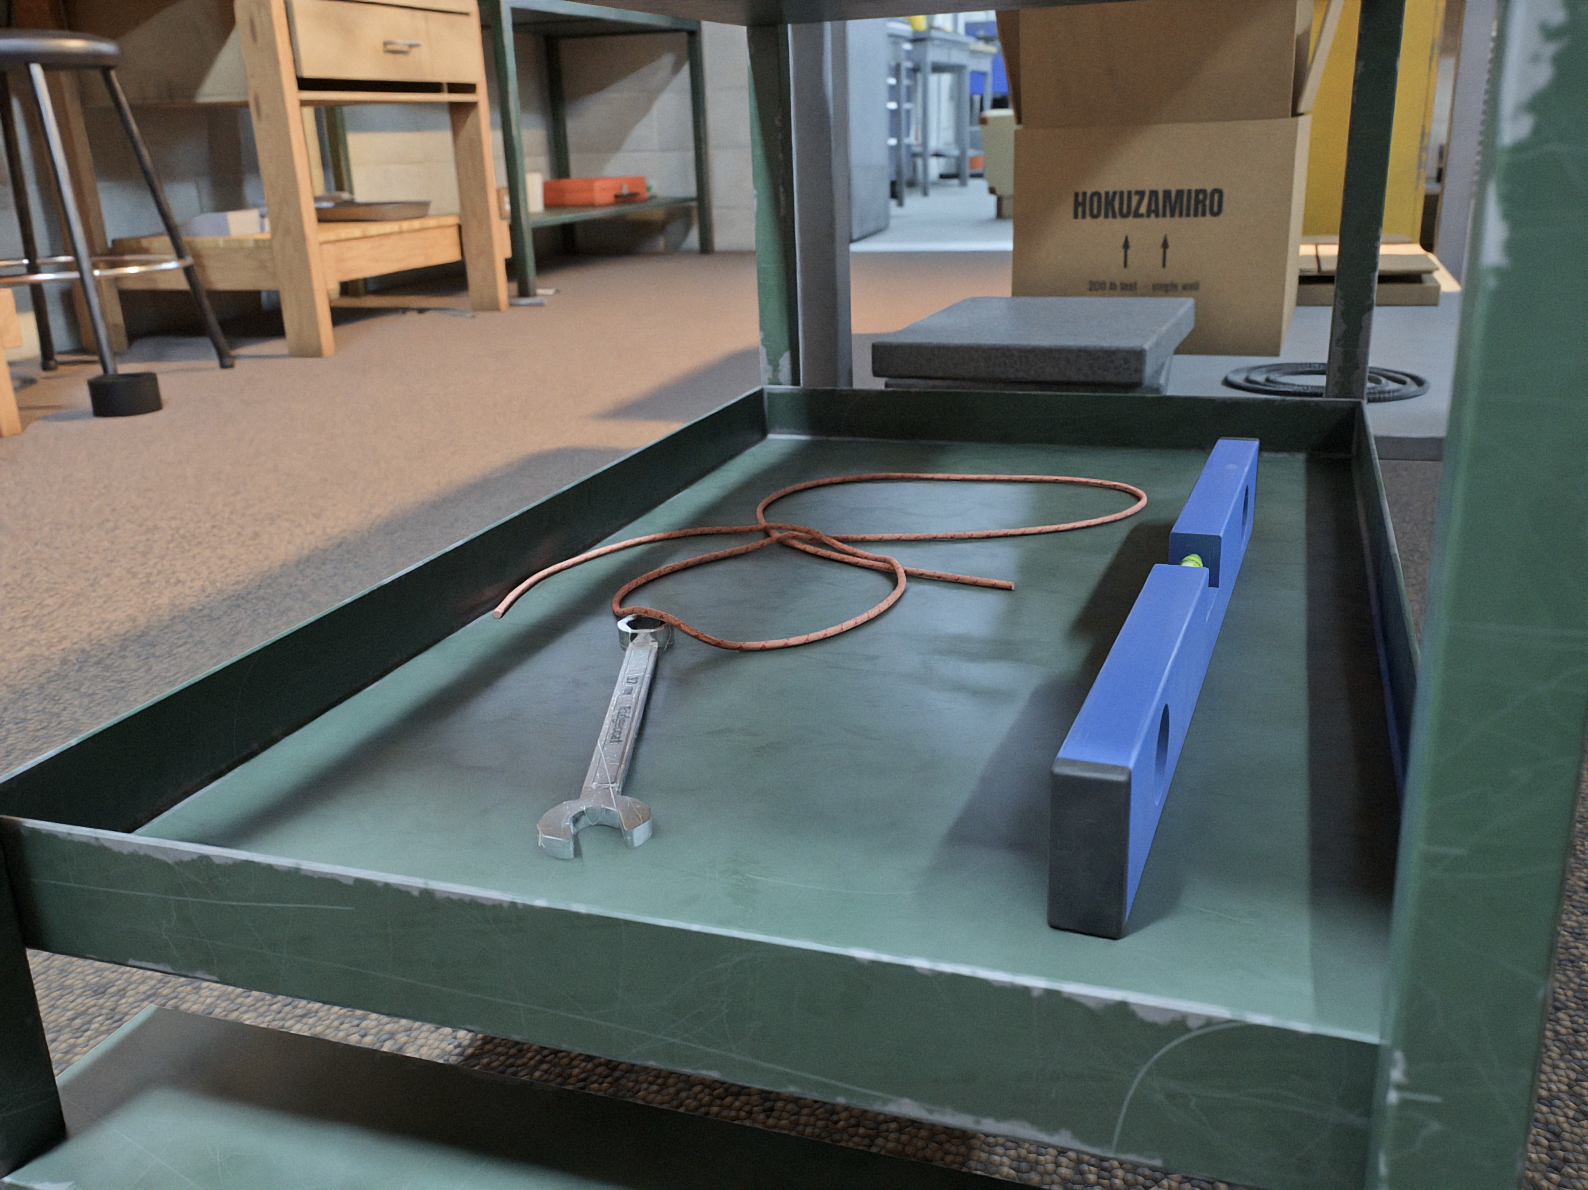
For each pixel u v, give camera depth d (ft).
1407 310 5.219
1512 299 0.731
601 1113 1.461
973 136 34.864
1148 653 1.564
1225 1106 1.026
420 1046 2.271
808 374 3.719
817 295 3.643
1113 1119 1.061
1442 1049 0.871
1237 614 2.169
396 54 10.045
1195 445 3.195
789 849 1.516
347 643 1.980
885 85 18.344
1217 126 4.240
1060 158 4.430
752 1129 1.429
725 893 1.434
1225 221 4.312
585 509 2.637
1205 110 4.232
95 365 9.565
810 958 1.107
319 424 7.312
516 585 2.413
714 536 2.692
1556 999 2.288
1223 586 2.088
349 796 1.680
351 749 1.810
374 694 1.986
